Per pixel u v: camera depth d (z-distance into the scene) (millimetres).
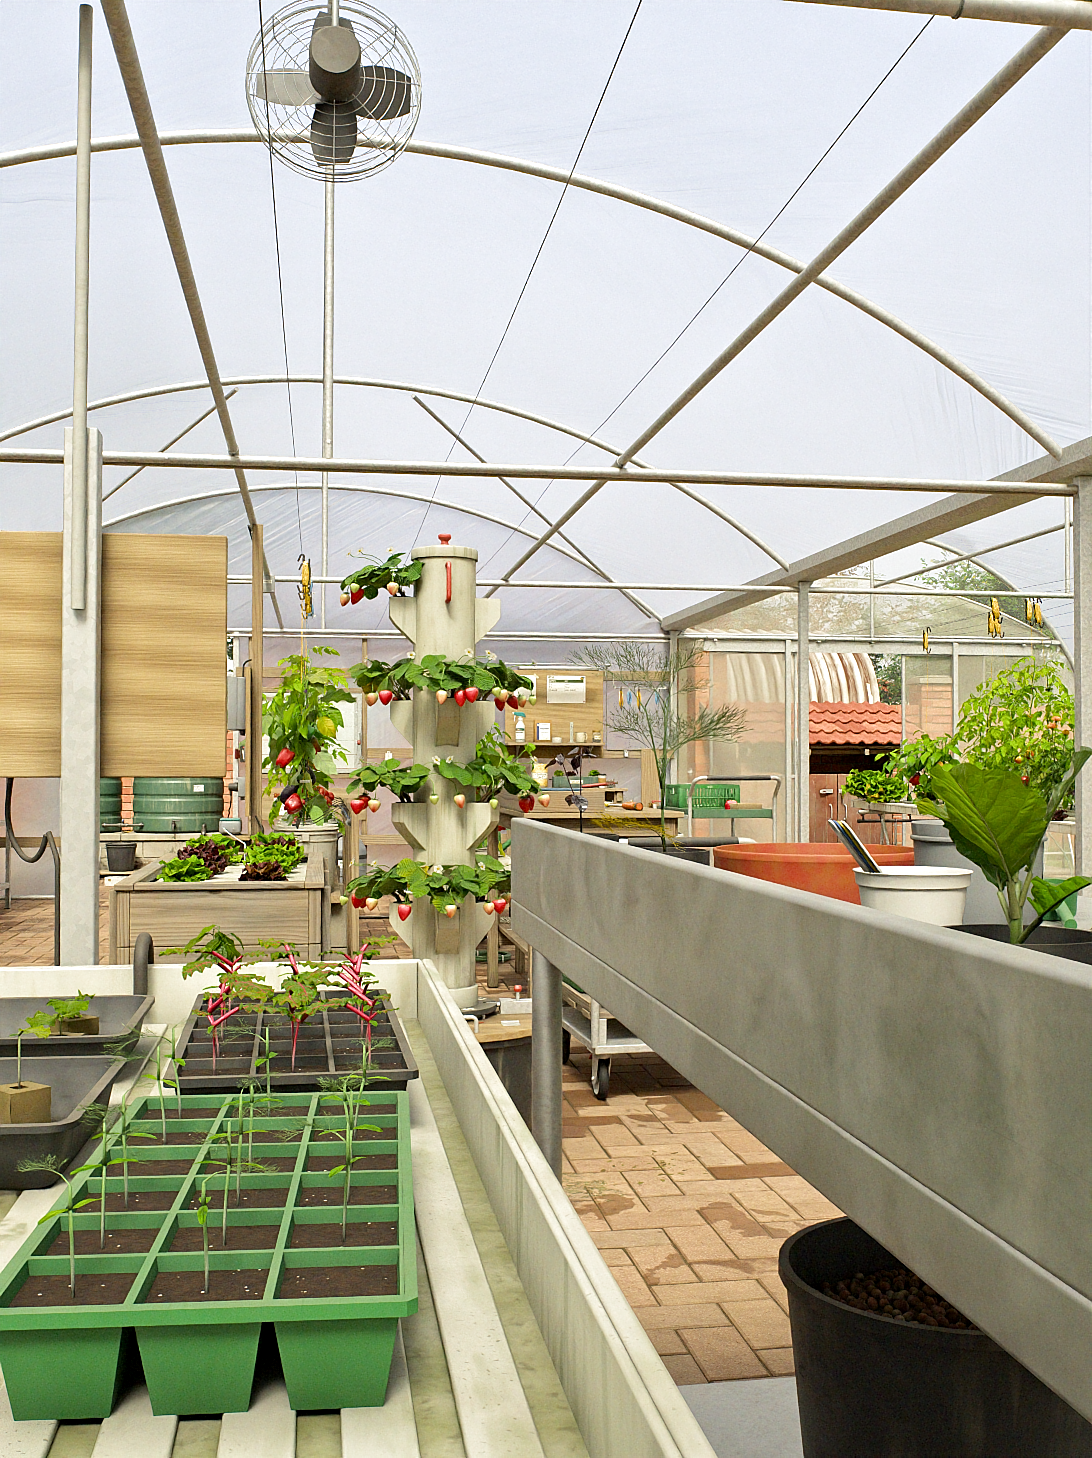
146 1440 620
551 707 10780
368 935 8379
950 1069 532
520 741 10591
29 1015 1498
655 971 1001
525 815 5132
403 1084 1135
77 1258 696
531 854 1586
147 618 1726
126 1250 729
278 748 6652
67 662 1672
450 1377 691
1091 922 1479
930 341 4988
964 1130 520
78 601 1659
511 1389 674
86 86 1675
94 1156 878
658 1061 4823
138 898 4197
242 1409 648
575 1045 5101
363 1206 780
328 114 3221
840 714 14214
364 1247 714
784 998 723
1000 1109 493
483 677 3443
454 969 3524
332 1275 695
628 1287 2732
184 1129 967
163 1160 897
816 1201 3276
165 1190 832
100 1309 630
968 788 682
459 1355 713
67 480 1675
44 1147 980
